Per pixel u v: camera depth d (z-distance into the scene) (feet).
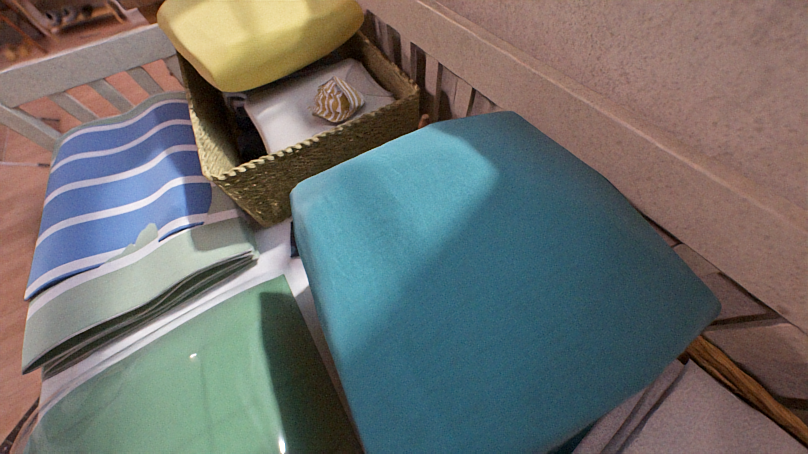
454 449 0.541
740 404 0.766
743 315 0.991
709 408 0.743
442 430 0.557
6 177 4.625
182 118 2.100
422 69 2.017
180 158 1.836
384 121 1.549
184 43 1.495
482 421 0.557
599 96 0.944
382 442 0.571
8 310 3.360
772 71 0.671
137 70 2.336
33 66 2.001
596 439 0.804
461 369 0.601
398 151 0.918
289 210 1.719
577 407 0.573
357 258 0.750
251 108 1.726
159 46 2.287
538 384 0.581
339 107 1.554
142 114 2.225
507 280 0.680
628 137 0.878
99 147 2.023
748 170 0.793
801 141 0.685
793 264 0.691
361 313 0.683
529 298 0.658
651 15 0.808
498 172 0.833
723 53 0.724
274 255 1.653
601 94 1.036
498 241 0.731
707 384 0.778
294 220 0.911
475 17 1.366
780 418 0.771
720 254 0.818
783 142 0.711
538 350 0.607
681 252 0.927
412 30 1.609
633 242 0.710
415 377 0.605
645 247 0.711
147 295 1.395
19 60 6.864
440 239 0.744
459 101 1.580
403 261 0.729
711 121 0.810
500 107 1.303
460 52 1.352
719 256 0.823
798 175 0.717
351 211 0.821
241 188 1.393
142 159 1.931
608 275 0.674
